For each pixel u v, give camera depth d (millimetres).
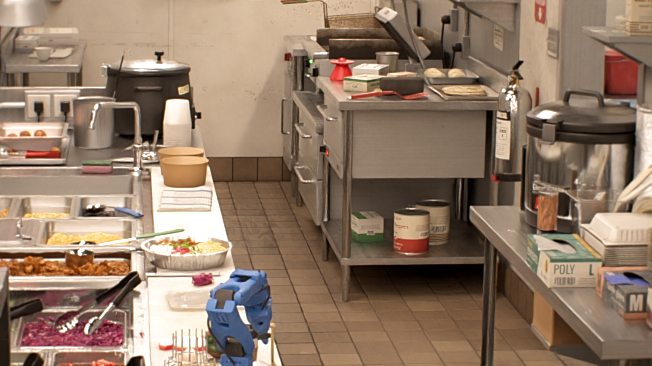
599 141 4683
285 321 7070
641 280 4061
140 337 3484
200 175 5118
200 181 5125
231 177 10183
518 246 4641
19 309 3777
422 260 7389
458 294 7558
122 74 5945
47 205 4943
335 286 7674
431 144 7369
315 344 6736
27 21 5414
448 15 8607
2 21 5418
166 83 5956
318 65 8707
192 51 10022
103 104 5210
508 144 6872
